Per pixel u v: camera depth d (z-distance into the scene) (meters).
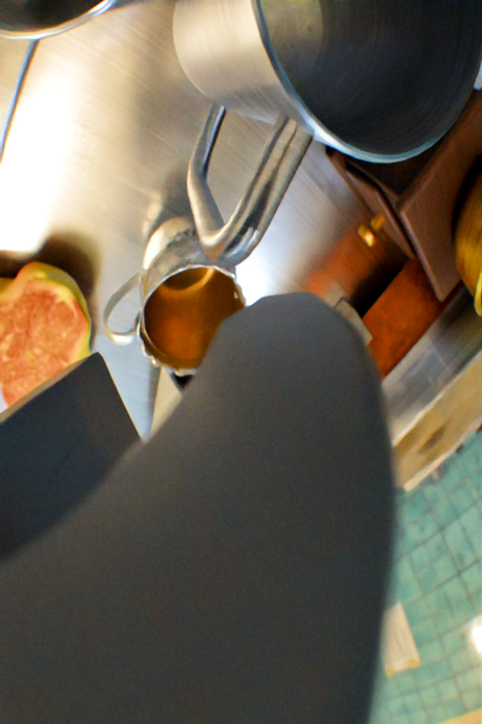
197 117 0.176
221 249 0.095
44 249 0.190
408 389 0.271
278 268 0.285
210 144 0.153
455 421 0.420
